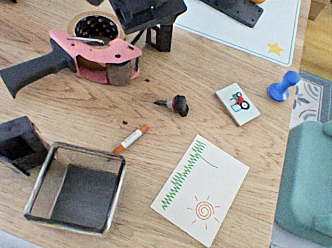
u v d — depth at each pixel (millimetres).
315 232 631
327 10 1912
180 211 398
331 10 1919
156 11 378
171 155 437
